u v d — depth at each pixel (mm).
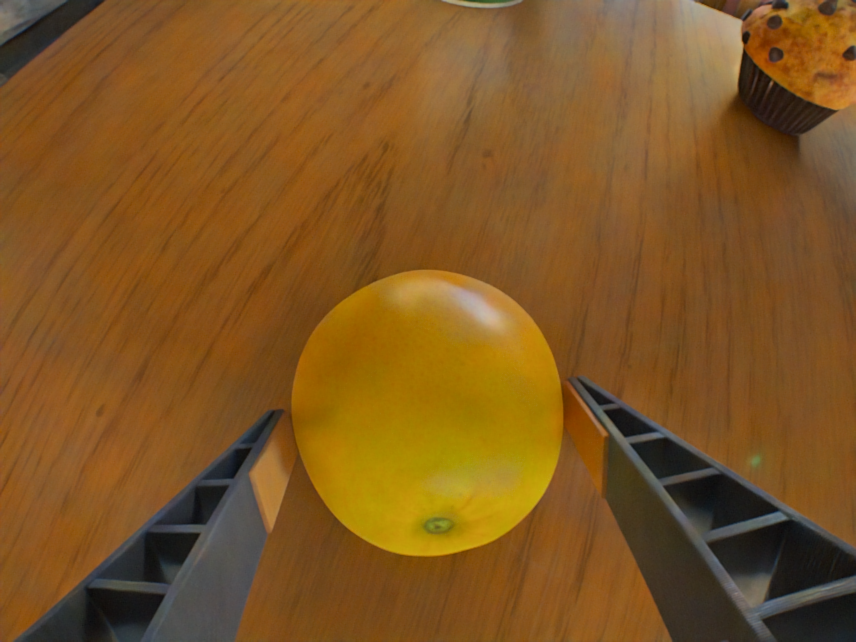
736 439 163
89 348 166
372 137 218
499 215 201
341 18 267
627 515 85
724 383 173
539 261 192
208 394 162
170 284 180
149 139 215
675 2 317
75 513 139
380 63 245
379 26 263
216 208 197
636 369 174
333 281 183
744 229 209
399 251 191
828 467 159
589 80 250
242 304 177
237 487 88
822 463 159
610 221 204
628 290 189
